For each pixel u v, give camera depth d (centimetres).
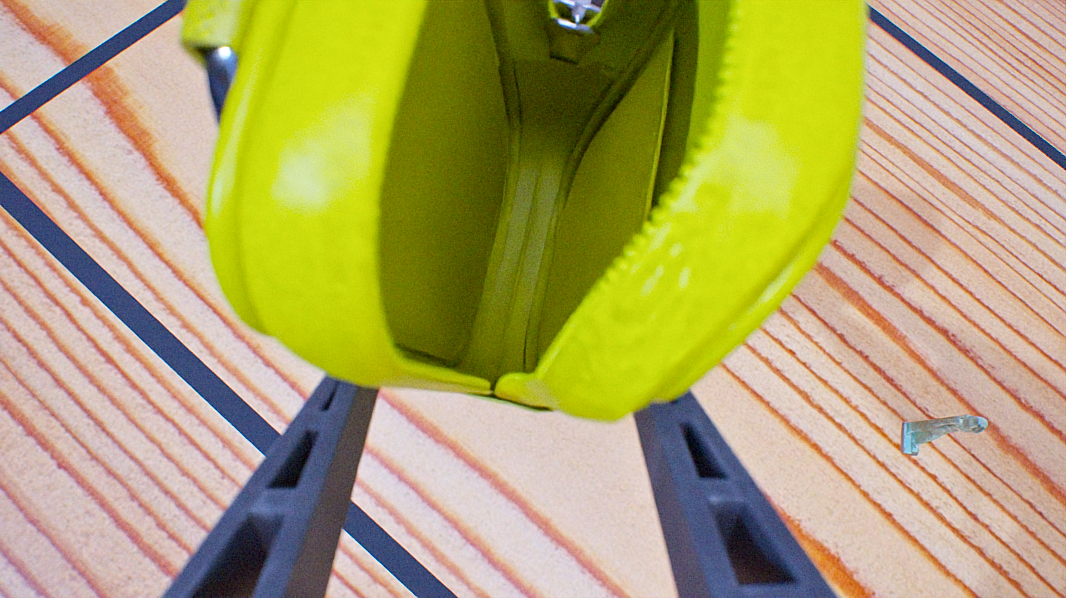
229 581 6.6
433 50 9.4
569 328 5.7
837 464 36.1
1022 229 44.0
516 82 14.5
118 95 36.7
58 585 28.3
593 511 33.1
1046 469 38.1
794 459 35.8
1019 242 43.6
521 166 17.3
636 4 11.1
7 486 29.3
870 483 36.0
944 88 47.4
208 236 5.0
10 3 37.6
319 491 7.2
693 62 9.6
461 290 14.8
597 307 5.3
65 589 28.3
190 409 31.7
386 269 9.3
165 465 30.7
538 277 17.2
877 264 41.1
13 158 34.5
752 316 5.1
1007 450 38.1
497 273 17.2
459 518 32.0
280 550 6.4
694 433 8.3
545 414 34.4
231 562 6.6
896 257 41.5
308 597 6.7
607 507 33.3
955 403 38.6
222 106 5.6
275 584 6.1
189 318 33.2
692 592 6.6
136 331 32.5
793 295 39.3
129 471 30.4
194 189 35.6
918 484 36.5
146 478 30.4
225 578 6.5
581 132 16.4
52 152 35.0
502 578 31.4
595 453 34.2
